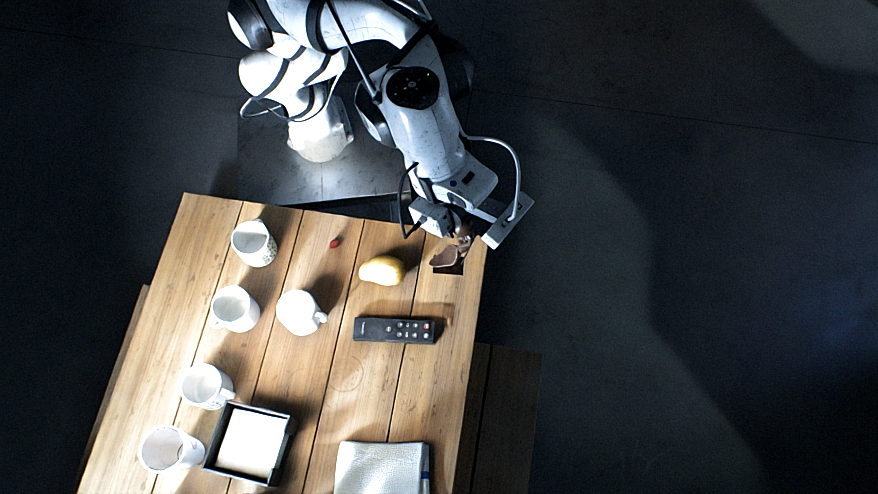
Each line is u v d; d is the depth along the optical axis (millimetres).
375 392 1383
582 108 2572
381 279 1437
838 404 2115
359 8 922
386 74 822
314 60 1354
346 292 1472
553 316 2229
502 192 2419
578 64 2658
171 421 1356
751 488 2010
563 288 2270
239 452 1283
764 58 2676
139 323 1440
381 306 1459
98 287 2261
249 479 1229
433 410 1369
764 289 2272
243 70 1370
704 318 2229
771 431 2079
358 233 1531
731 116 2561
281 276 1487
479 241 1525
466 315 1452
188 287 1475
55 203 2390
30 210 2378
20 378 2133
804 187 2436
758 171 2462
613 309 2240
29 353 2166
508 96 2592
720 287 2274
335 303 1462
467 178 847
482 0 2791
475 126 2535
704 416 2097
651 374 2151
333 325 1441
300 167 1702
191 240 1521
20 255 2307
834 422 2092
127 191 2412
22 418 2082
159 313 1450
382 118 815
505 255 2318
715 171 2461
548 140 2511
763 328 2216
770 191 2428
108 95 2584
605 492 2004
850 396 2125
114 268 2289
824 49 2697
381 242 1522
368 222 1542
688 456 2048
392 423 1357
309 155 1692
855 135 2529
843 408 2110
